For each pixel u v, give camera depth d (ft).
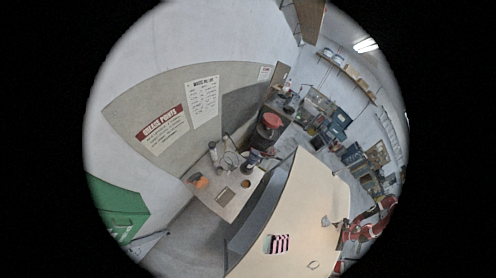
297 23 1.452
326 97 6.455
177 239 2.089
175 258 1.273
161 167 1.260
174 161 1.547
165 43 0.362
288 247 1.112
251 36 1.113
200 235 2.634
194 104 1.306
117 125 0.348
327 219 1.529
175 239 2.045
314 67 5.411
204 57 0.891
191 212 3.236
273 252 1.049
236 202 1.963
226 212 1.766
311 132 8.581
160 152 1.126
